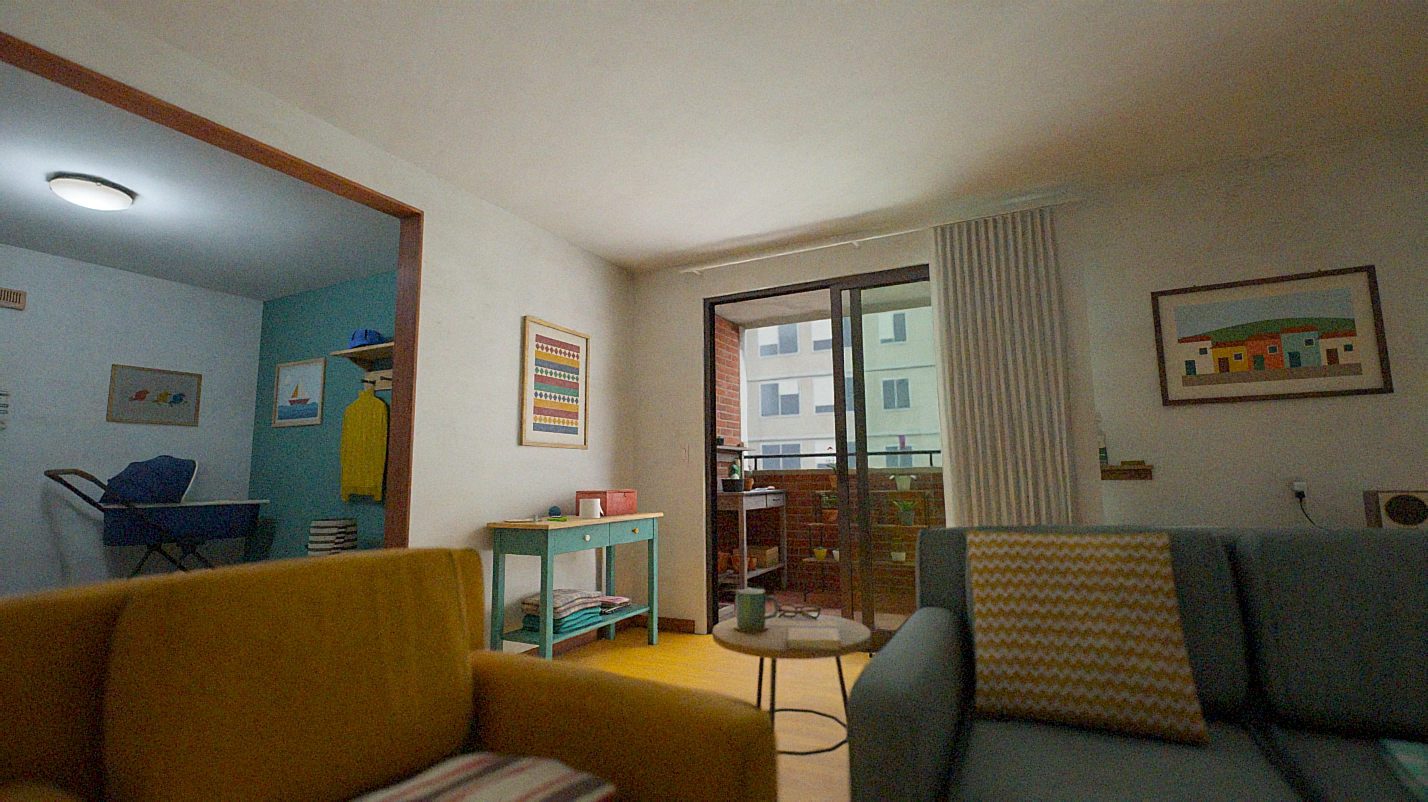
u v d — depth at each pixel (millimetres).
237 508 4269
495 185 3074
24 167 2844
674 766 978
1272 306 2797
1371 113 2546
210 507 4130
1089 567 1363
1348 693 1225
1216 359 2869
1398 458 2573
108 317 4144
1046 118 2553
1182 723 1213
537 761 988
